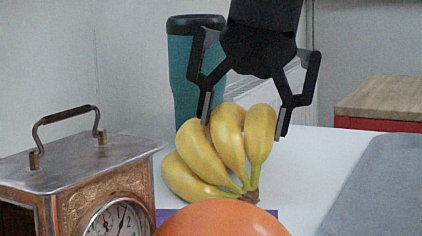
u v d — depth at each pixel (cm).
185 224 36.8
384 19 175.8
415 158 79.4
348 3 179.1
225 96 121.2
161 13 111.0
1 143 78.1
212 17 84.8
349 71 183.4
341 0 179.8
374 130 100.1
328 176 75.0
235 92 123.4
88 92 93.6
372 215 62.5
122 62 101.2
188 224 36.7
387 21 175.5
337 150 84.9
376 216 62.2
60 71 87.4
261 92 128.9
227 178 66.7
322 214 64.0
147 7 106.7
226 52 68.6
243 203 38.7
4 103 78.0
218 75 68.9
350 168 77.5
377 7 175.9
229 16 67.5
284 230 38.1
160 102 113.1
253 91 125.9
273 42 67.6
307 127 96.7
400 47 175.6
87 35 92.3
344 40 182.0
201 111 70.3
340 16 180.9
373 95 108.5
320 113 190.0
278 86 67.7
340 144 87.5
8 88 78.5
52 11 84.9
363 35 179.3
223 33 68.3
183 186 67.3
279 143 88.9
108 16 96.7
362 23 178.7
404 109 98.1
